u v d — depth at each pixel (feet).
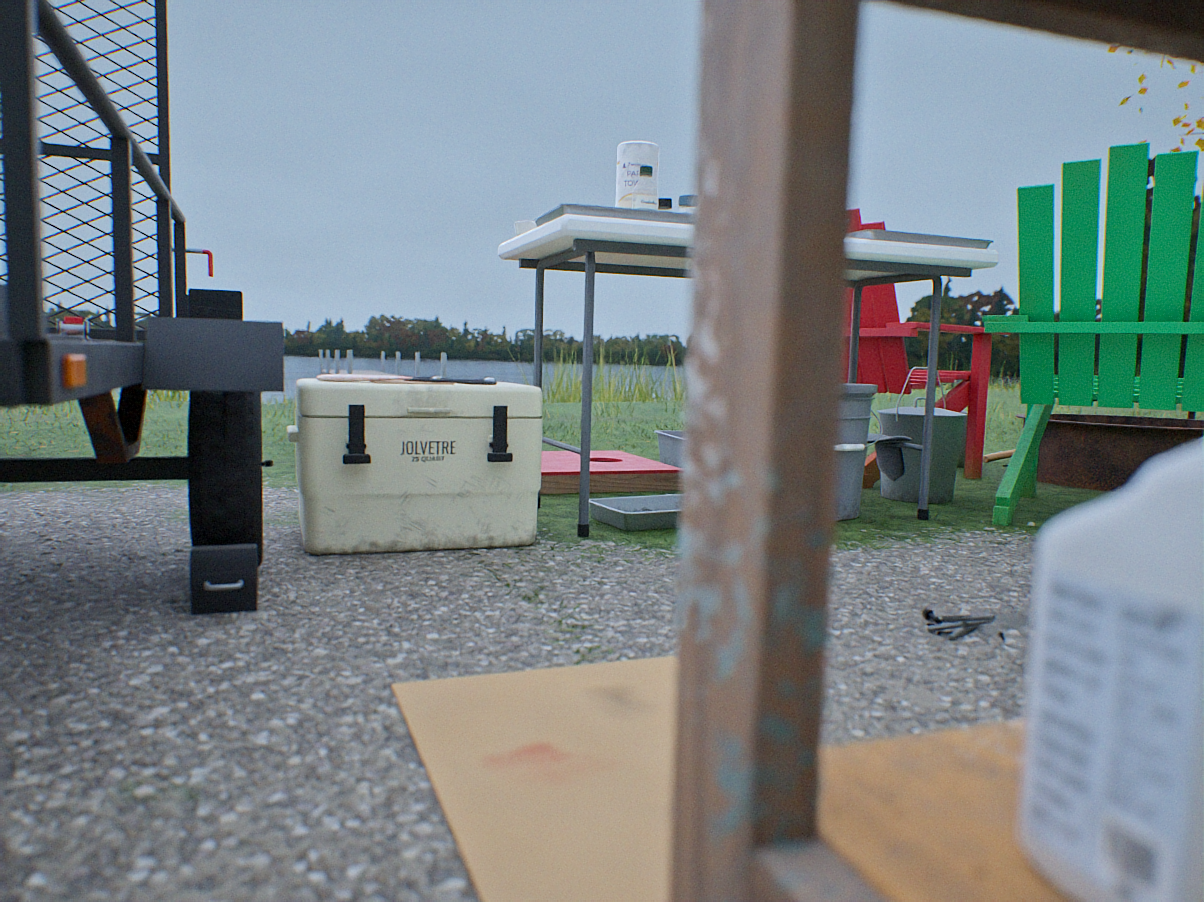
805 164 1.302
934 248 7.655
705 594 1.531
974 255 7.796
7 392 2.532
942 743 1.807
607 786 2.963
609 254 7.752
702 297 1.530
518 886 2.390
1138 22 1.862
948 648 4.563
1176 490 1.128
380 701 3.666
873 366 11.061
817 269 1.327
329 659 4.149
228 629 4.551
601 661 4.224
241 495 5.010
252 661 4.095
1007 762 1.728
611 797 2.889
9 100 2.463
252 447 5.032
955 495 10.059
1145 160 7.497
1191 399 8.020
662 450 11.505
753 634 1.380
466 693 3.743
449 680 3.887
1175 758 1.115
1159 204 7.545
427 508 6.415
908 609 5.276
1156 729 1.138
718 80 1.468
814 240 1.321
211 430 4.974
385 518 6.324
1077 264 8.062
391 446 6.264
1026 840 1.364
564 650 4.368
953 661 4.362
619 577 5.858
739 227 1.408
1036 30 1.907
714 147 1.483
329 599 5.152
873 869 1.348
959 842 1.431
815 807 1.426
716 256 1.481
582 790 2.931
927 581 5.979
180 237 7.097
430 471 6.376
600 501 8.031
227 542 5.107
